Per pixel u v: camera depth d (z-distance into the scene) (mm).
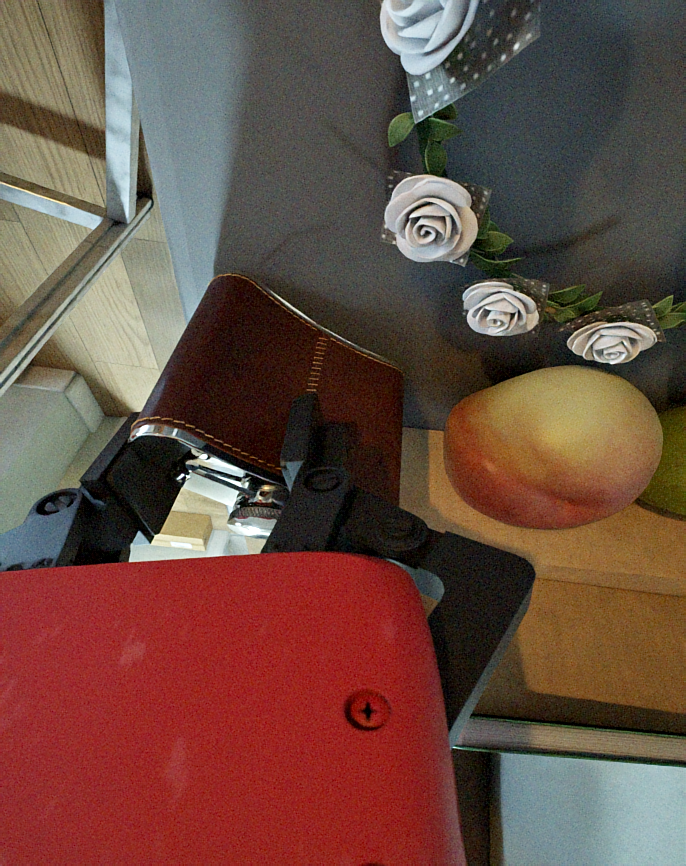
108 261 793
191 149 136
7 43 708
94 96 762
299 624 67
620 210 142
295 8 107
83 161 857
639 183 134
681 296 167
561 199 140
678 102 117
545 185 137
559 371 181
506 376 213
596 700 195
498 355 201
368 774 51
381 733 54
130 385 1470
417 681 60
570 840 511
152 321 1210
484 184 138
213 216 155
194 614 71
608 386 169
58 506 115
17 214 965
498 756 700
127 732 56
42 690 62
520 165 133
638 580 218
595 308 164
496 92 118
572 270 161
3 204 948
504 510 182
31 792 51
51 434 1364
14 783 52
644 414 166
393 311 184
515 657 200
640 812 426
